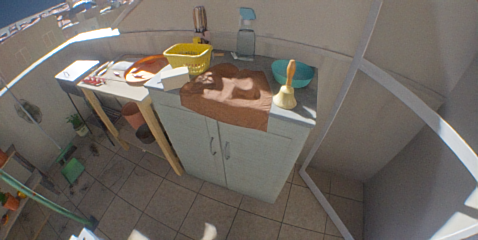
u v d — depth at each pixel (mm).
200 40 793
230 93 593
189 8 764
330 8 564
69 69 1095
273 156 726
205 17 714
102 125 1442
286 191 1277
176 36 920
